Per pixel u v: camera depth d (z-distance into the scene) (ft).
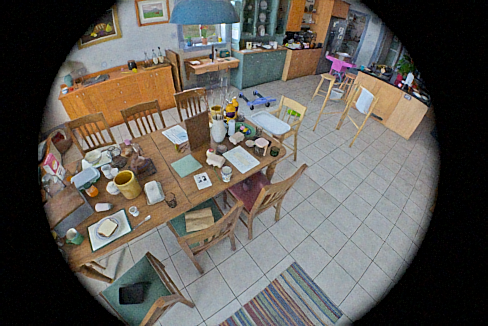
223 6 2.784
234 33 12.045
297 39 15.672
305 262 5.466
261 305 4.565
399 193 7.549
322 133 10.609
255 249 5.734
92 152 4.858
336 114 12.429
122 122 10.427
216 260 5.433
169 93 10.974
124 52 9.188
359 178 8.143
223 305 4.547
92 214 3.702
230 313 4.409
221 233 4.148
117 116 9.824
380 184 7.916
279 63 15.023
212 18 2.766
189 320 4.209
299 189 7.560
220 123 5.205
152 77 9.730
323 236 6.106
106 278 4.244
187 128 4.766
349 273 5.186
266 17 12.928
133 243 5.602
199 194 4.284
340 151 9.495
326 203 7.104
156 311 2.167
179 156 5.178
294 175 3.978
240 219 5.865
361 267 5.303
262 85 15.361
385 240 5.954
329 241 5.974
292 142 9.836
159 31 9.596
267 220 6.492
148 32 9.280
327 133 10.641
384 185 7.878
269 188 3.679
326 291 4.830
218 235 4.098
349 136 10.564
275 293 4.798
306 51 15.350
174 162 4.980
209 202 5.201
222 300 4.638
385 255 5.539
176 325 4.078
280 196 5.010
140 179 4.463
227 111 6.017
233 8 2.975
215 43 12.170
